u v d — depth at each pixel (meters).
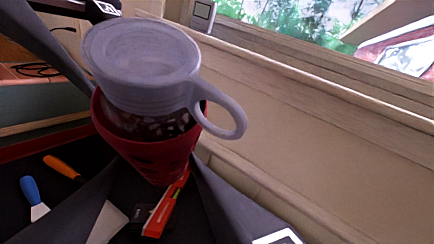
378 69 0.325
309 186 0.416
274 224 0.062
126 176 0.438
